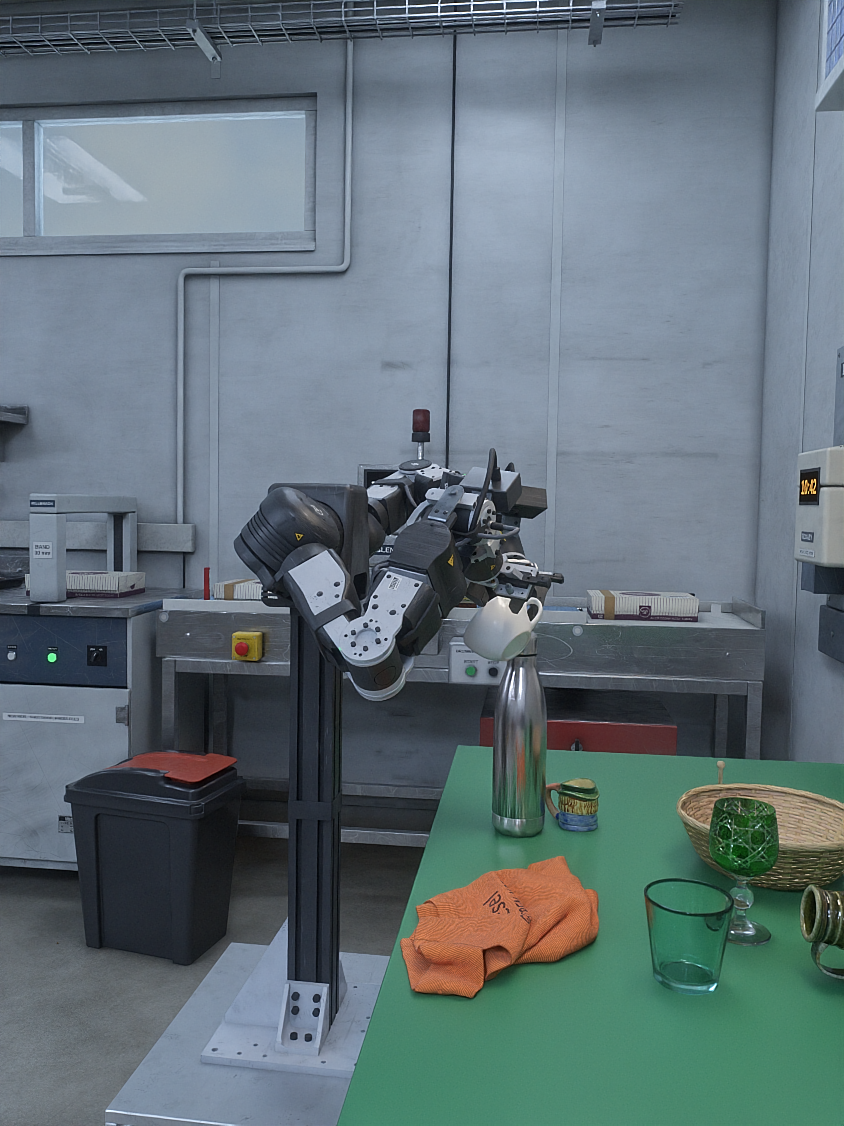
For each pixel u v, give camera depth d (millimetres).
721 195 3134
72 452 3474
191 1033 1306
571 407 3235
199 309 3382
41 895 2863
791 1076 805
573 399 3233
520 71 3195
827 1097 777
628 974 976
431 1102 761
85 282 3431
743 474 3175
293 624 1271
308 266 3298
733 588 3200
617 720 2714
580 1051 836
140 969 2422
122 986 2336
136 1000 2272
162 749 2853
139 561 3464
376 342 3308
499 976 967
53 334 3458
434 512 1067
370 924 2704
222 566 3425
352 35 3234
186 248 3365
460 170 3238
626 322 3196
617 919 1106
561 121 3185
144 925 2490
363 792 3250
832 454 1933
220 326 3376
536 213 3214
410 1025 874
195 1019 1341
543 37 3179
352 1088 778
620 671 2693
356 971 1487
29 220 3476
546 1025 877
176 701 2856
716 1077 802
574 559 3263
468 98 3221
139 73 3362
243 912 2769
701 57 3118
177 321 3395
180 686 3156
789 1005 920
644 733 2660
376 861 3182
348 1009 1356
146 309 3407
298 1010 1287
